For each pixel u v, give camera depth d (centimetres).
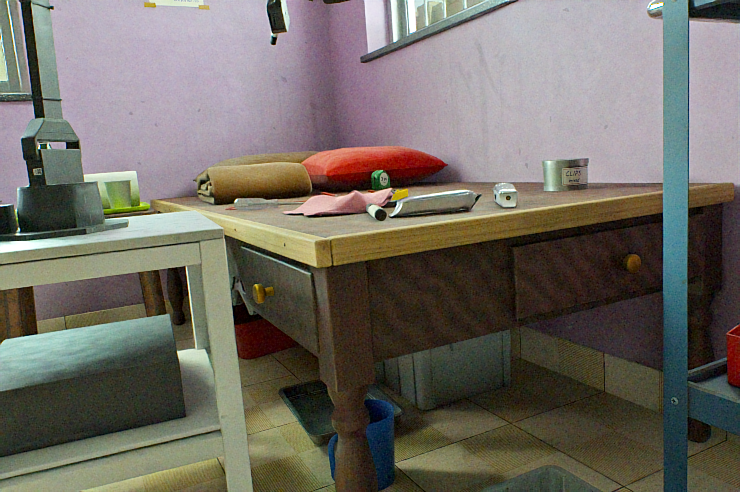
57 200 93.4
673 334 71.0
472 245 85.4
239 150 249.2
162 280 240.0
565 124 144.7
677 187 67.9
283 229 86.4
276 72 253.2
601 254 96.0
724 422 67.0
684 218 67.7
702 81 112.2
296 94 258.2
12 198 213.4
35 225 93.3
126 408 90.9
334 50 259.7
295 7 254.2
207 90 240.8
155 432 90.0
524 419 132.3
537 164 155.3
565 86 143.0
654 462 110.7
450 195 92.8
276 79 253.5
